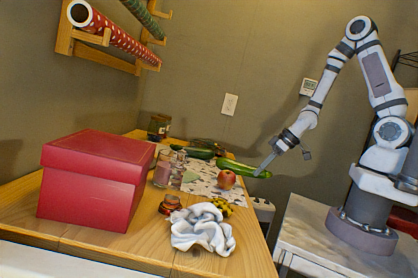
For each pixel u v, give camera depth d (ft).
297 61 4.731
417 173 1.820
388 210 2.155
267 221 4.407
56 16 1.896
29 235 1.369
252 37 4.653
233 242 1.657
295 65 4.741
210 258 1.535
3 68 1.545
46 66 1.924
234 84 4.780
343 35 4.673
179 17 4.602
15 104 1.713
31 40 1.711
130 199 1.514
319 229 2.278
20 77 1.697
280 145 2.756
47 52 1.896
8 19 1.495
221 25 4.628
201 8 4.584
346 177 5.057
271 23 4.631
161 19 4.604
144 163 1.531
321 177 5.052
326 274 1.795
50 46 1.913
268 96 4.817
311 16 4.621
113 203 1.508
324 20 4.633
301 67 4.747
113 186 1.492
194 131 4.898
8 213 1.455
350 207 2.270
